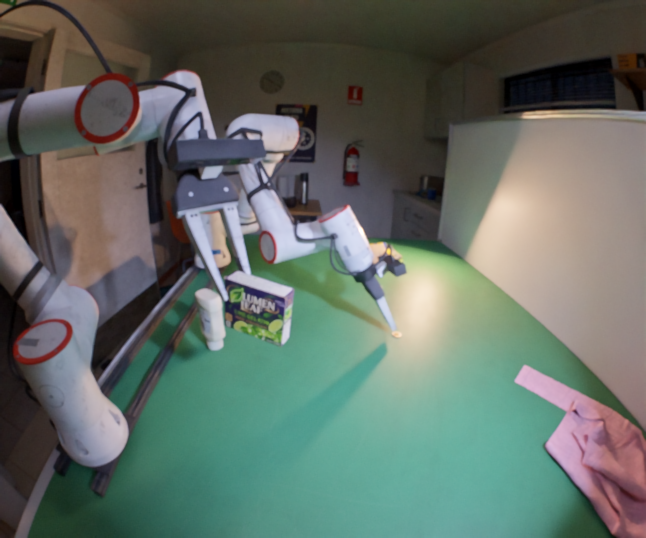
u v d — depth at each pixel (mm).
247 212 1082
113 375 482
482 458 378
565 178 683
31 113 157
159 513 253
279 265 1201
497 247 1102
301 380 590
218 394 524
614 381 434
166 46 1960
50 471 222
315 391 561
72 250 1185
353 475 374
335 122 2695
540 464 329
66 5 607
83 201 1238
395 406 523
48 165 916
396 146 2812
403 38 2046
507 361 635
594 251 576
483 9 1209
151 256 2026
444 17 1489
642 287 390
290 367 628
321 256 1328
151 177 2124
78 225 1219
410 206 2504
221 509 291
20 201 5452
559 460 312
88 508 201
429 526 272
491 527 243
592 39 732
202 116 297
